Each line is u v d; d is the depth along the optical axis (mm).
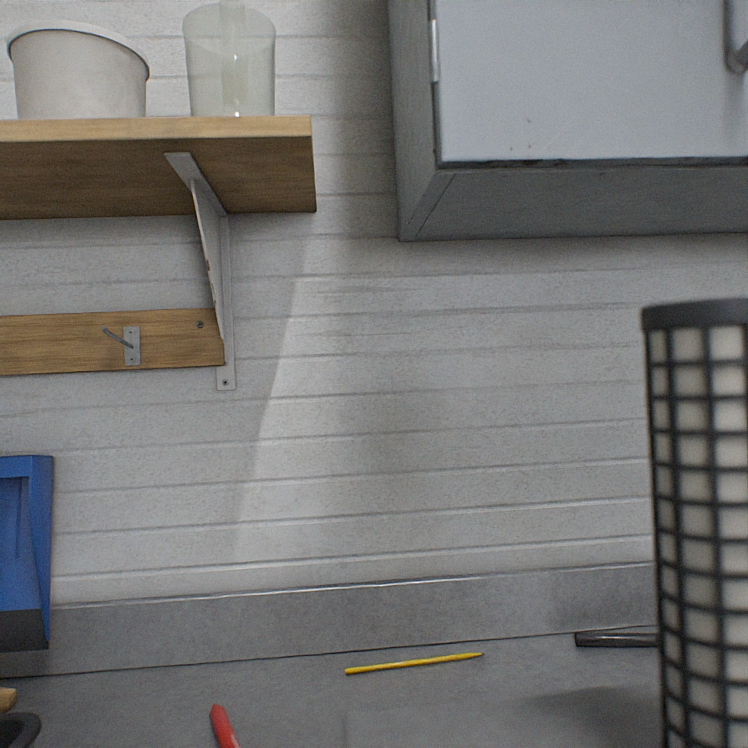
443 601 746
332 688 652
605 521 780
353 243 759
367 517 756
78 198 655
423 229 700
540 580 757
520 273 775
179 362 722
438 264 767
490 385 770
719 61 504
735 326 289
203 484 741
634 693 403
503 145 488
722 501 289
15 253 726
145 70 651
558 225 710
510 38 490
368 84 763
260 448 746
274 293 750
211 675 693
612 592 764
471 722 379
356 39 763
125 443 733
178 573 736
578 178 534
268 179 623
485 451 768
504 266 774
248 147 535
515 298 774
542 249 778
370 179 761
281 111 754
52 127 499
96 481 730
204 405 742
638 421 786
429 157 523
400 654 724
